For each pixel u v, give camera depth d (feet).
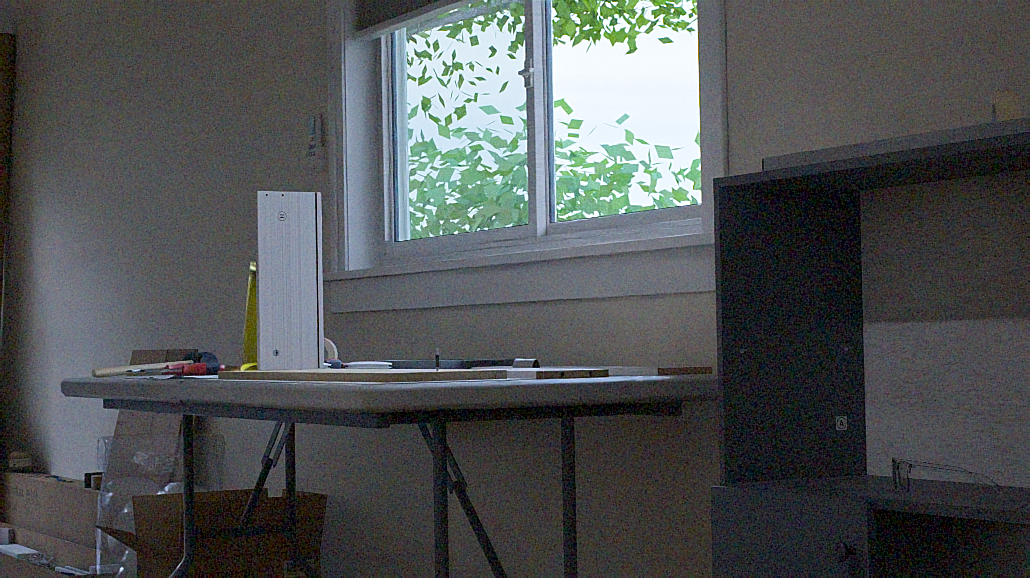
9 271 27.901
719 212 10.200
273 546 16.672
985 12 9.839
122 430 22.198
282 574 16.719
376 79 17.218
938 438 10.072
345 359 17.112
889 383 10.419
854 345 10.577
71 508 23.194
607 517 13.153
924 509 8.765
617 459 13.034
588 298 13.366
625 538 12.947
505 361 13.802
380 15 16.624
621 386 11.103
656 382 11.221
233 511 16.442
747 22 11.681
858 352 10.588
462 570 15.094
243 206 19.374
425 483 15.677
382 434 16.419
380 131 17.139
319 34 17.610
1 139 27.589
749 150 11.668
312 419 11.585
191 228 20.786
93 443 24.128
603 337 13.190
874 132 10.624
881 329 10.477
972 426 9.842
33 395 26.724
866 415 10.593
